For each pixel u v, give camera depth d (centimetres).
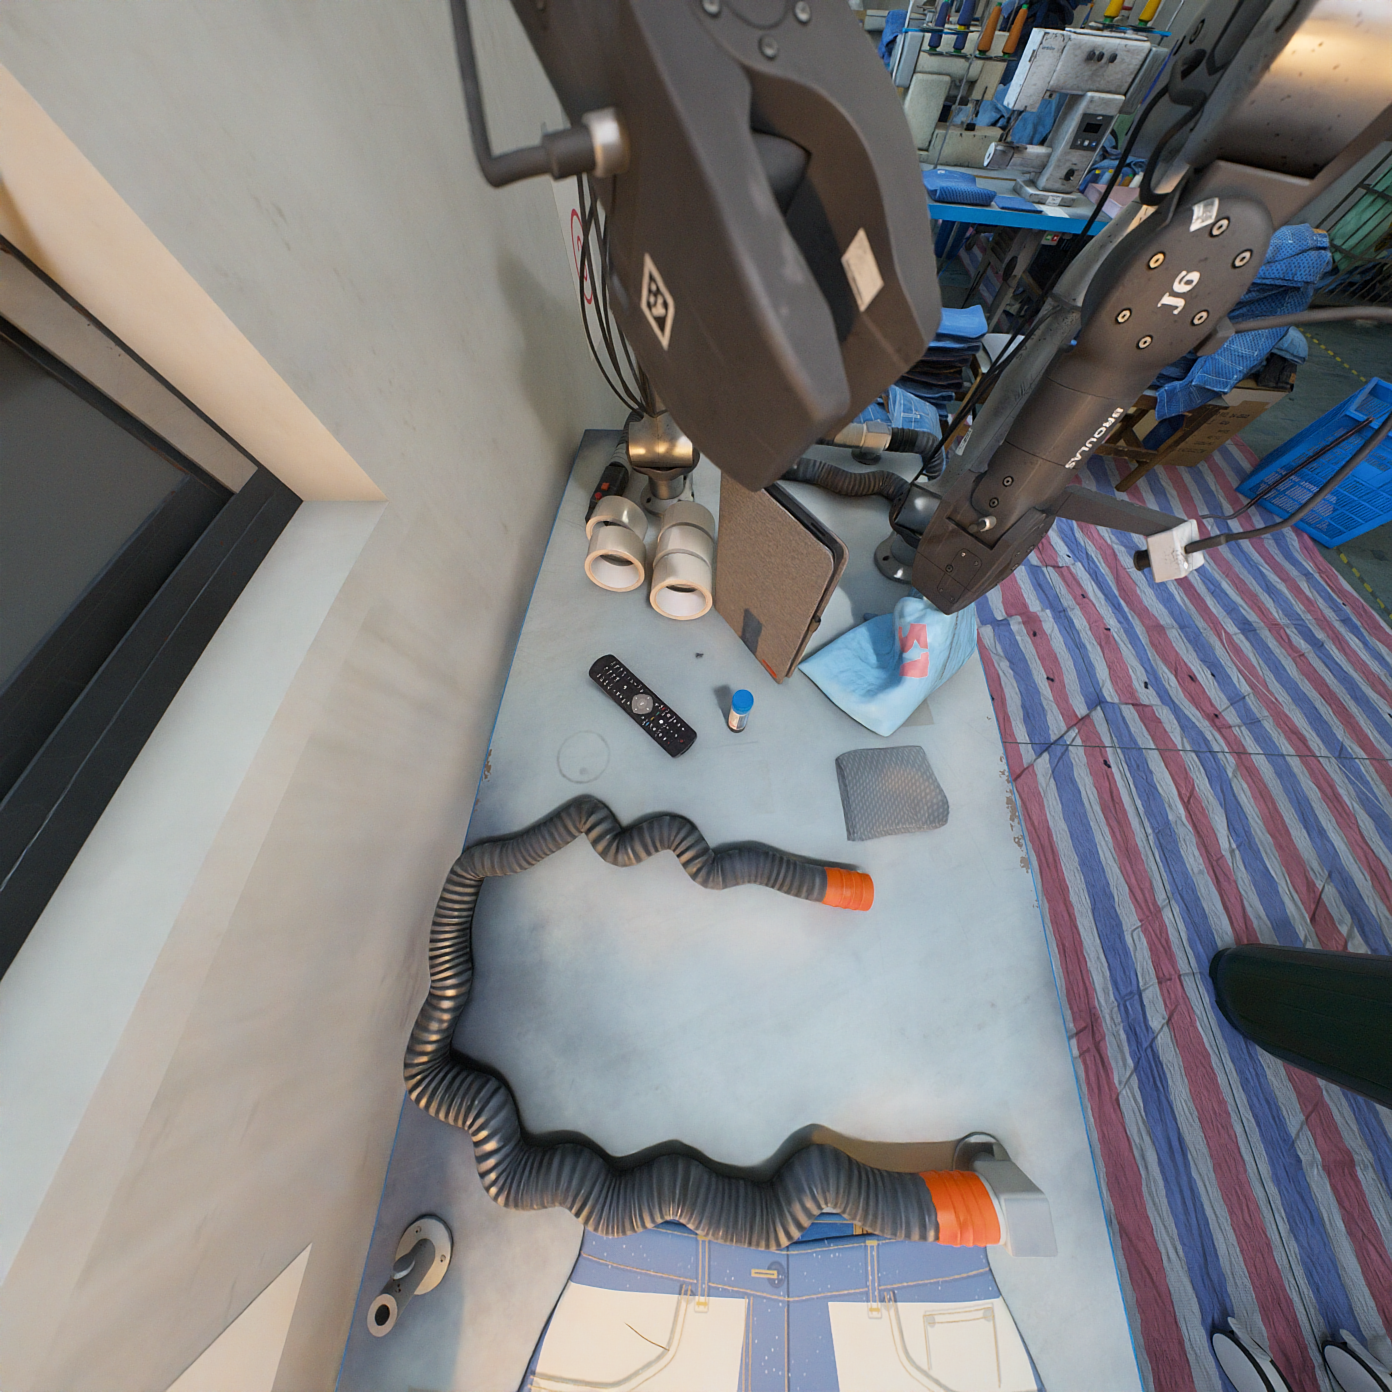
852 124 8.9
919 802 46.2
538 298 57.7
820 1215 31.8
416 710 39.6
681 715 51.4
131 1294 18.1
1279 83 12.8
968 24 124.2
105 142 15.8
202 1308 21.1
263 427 27.5
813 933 41.5
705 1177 31.3
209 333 21.7
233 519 28.8
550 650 55.0
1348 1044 73.9
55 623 21.2
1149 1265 78.7
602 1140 34.0
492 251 45.3
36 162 15.4
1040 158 141.6
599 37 8.5
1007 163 143.6
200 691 26.2
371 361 30.8
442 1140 33.6
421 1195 31.9
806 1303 29.2
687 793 47.4
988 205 145.7
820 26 8.2
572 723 50.7
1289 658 147.1
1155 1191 83.9
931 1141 34.2
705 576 51.0
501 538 53.9
